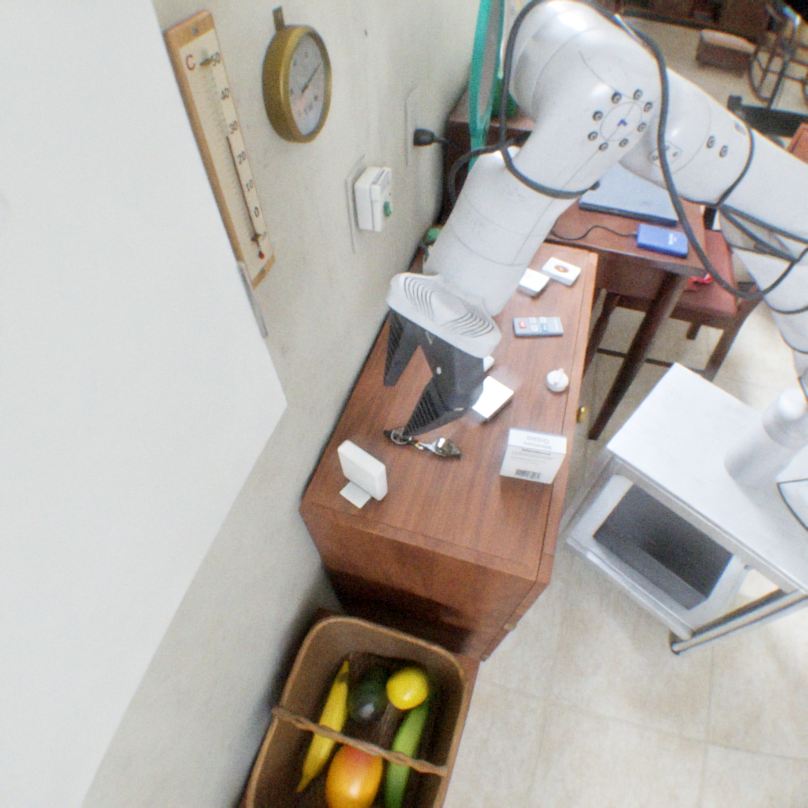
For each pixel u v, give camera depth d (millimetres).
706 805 1046
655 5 4241
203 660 563
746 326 1925
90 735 176
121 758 434
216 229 184
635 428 984
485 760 1150
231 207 398
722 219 454
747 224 430
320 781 775
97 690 176
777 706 1157
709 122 289
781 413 759
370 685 810
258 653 734
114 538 170
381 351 874
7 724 134
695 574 1137
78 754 170
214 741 644
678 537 1193
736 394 1734
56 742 157
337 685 835
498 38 753
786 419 749
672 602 1199
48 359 127
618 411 1715
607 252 1051
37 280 118
